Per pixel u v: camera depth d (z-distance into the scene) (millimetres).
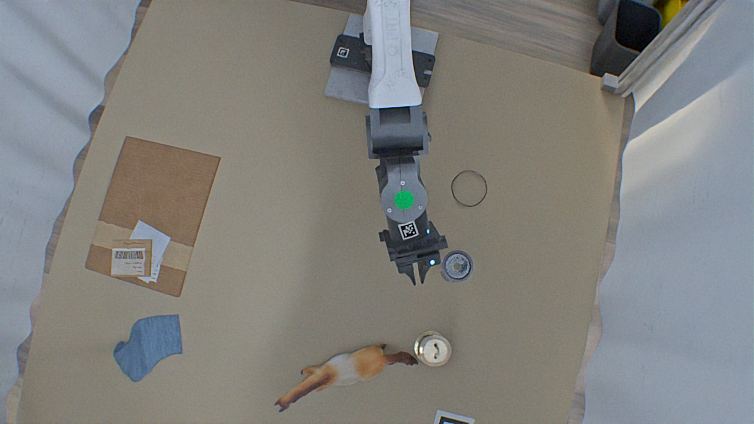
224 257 926
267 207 944
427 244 691
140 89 989
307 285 918
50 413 862
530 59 1006
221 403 876
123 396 874
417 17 1916
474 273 924
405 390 884
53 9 759
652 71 869
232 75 994
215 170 952
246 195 948
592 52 1885
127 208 937
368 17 773
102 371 882
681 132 748
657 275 721
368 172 958
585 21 1926
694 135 703
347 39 982
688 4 687
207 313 906
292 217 941
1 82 684
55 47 792
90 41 893
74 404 868
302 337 900
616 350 818
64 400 868
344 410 877
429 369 891
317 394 881
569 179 959
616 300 839
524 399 882
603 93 995
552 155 968
